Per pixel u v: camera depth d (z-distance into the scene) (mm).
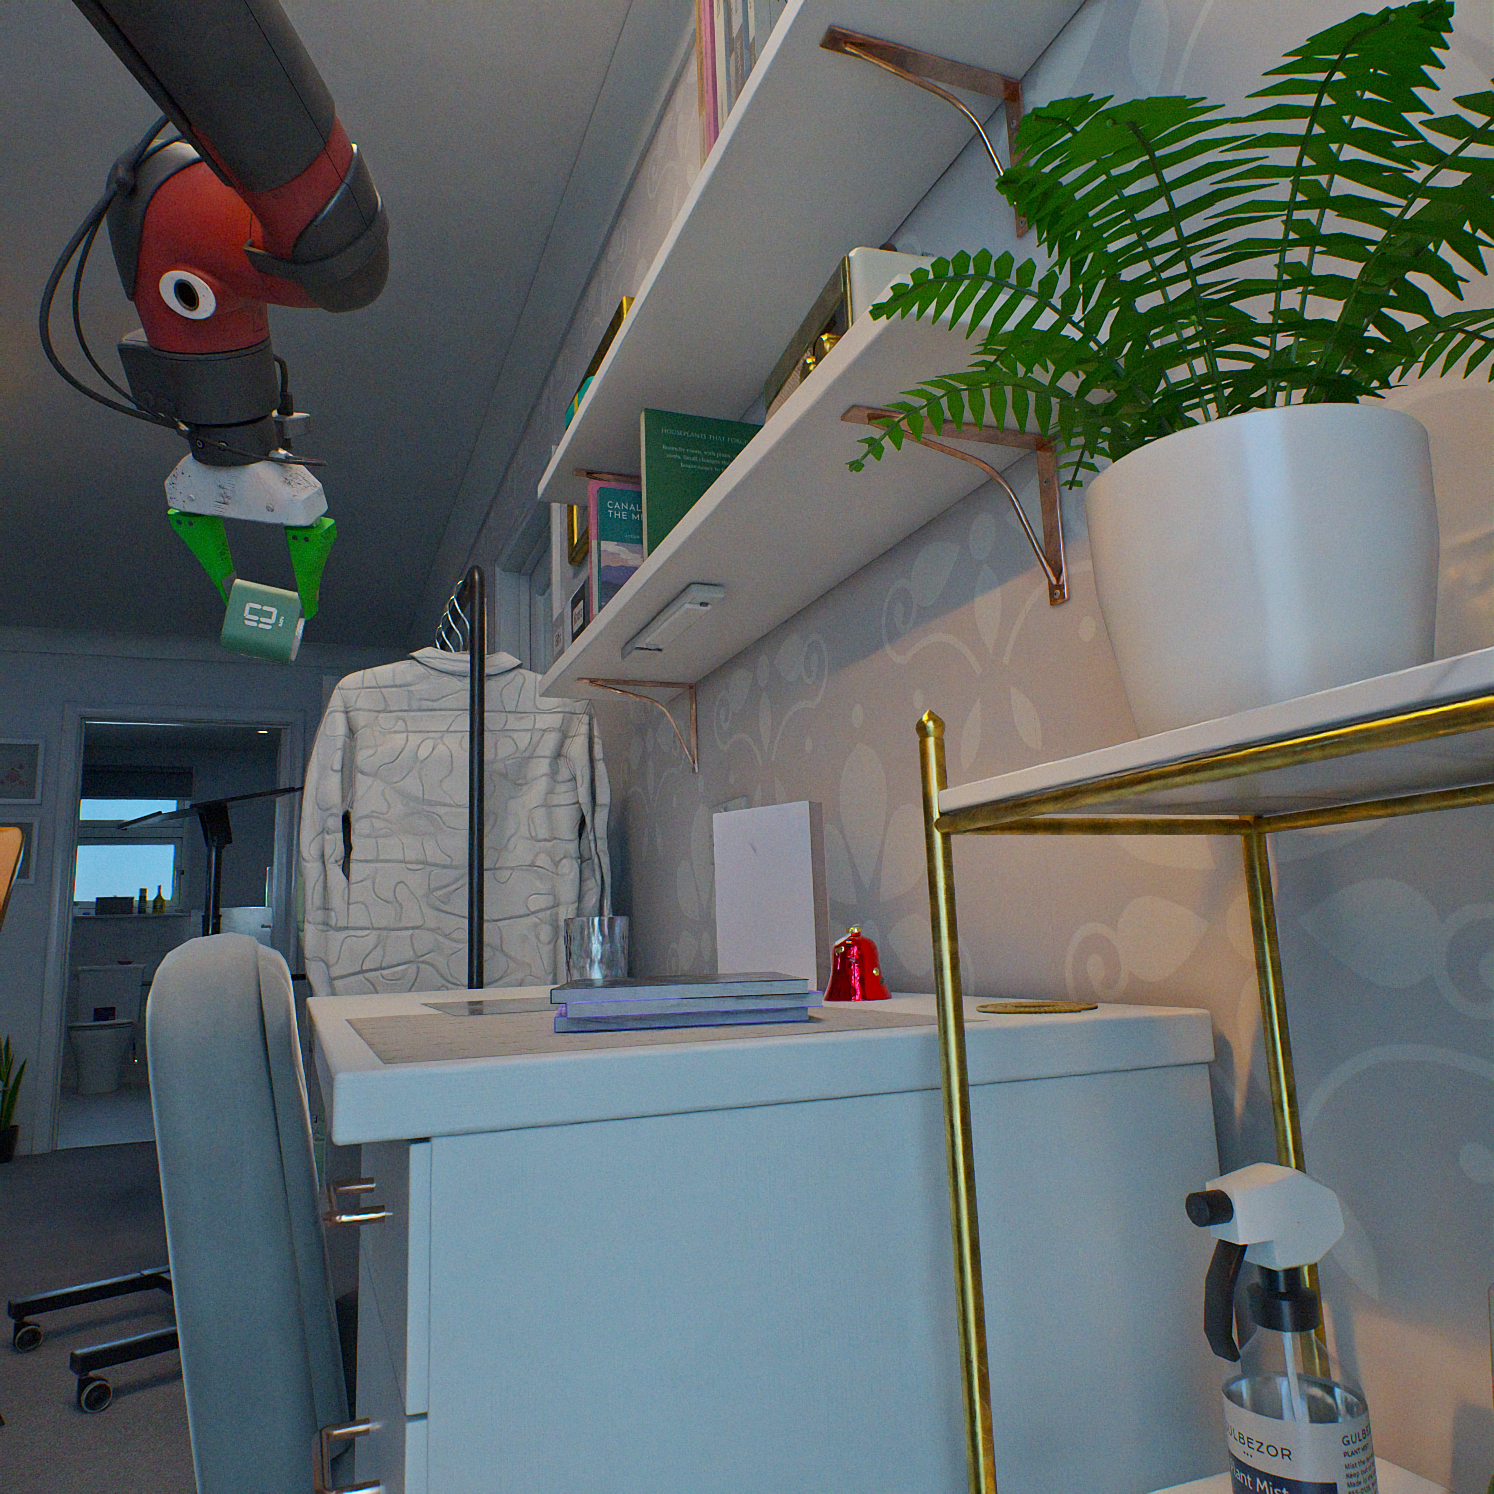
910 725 1150
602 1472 550
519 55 2031
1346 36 394
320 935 1820
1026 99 994
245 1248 886
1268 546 432
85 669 5423
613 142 2228
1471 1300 589
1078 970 892
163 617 5230
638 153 2156
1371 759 461
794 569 1253
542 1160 566
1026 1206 662
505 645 3522
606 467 1774
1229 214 446
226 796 8439
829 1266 611
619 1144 581
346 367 3080
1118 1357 666
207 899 2641
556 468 1771
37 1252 3246
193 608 5115
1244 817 688
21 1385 2209
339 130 670
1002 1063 668
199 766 8407
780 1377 590
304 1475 879
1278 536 430
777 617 1435
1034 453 967
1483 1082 587
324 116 646
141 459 3591
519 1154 562
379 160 2284
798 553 1201
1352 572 427
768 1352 590
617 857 2184
